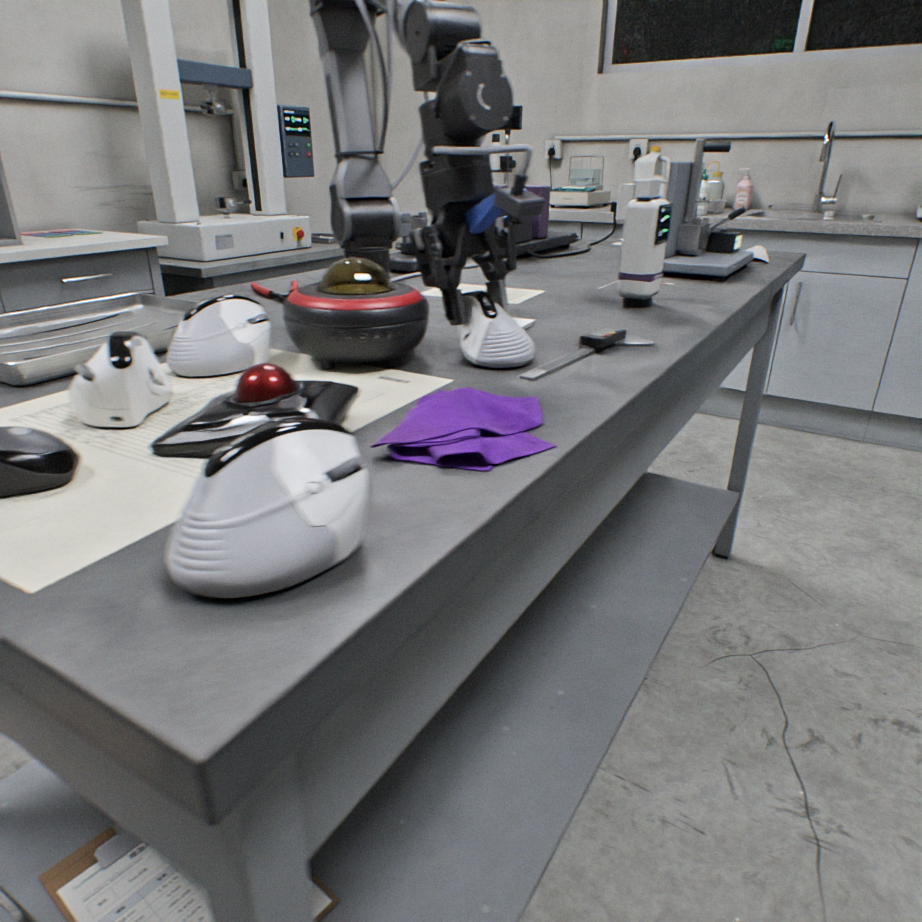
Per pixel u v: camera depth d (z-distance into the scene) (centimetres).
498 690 115.8
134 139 285.8
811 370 274.4
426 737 106.3
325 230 393.5
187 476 46.2
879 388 263.9
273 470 34.4
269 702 27.0
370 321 65.3
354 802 43.5
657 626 131.9
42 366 64.9
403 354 70.8
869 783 124.9
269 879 34.6
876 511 222.8
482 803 95.4
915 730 136.6
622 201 172.4
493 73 62.5
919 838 114.8
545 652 124.8
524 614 135.3
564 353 76.5
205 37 303.1
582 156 328.1
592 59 333.7
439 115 65.5
